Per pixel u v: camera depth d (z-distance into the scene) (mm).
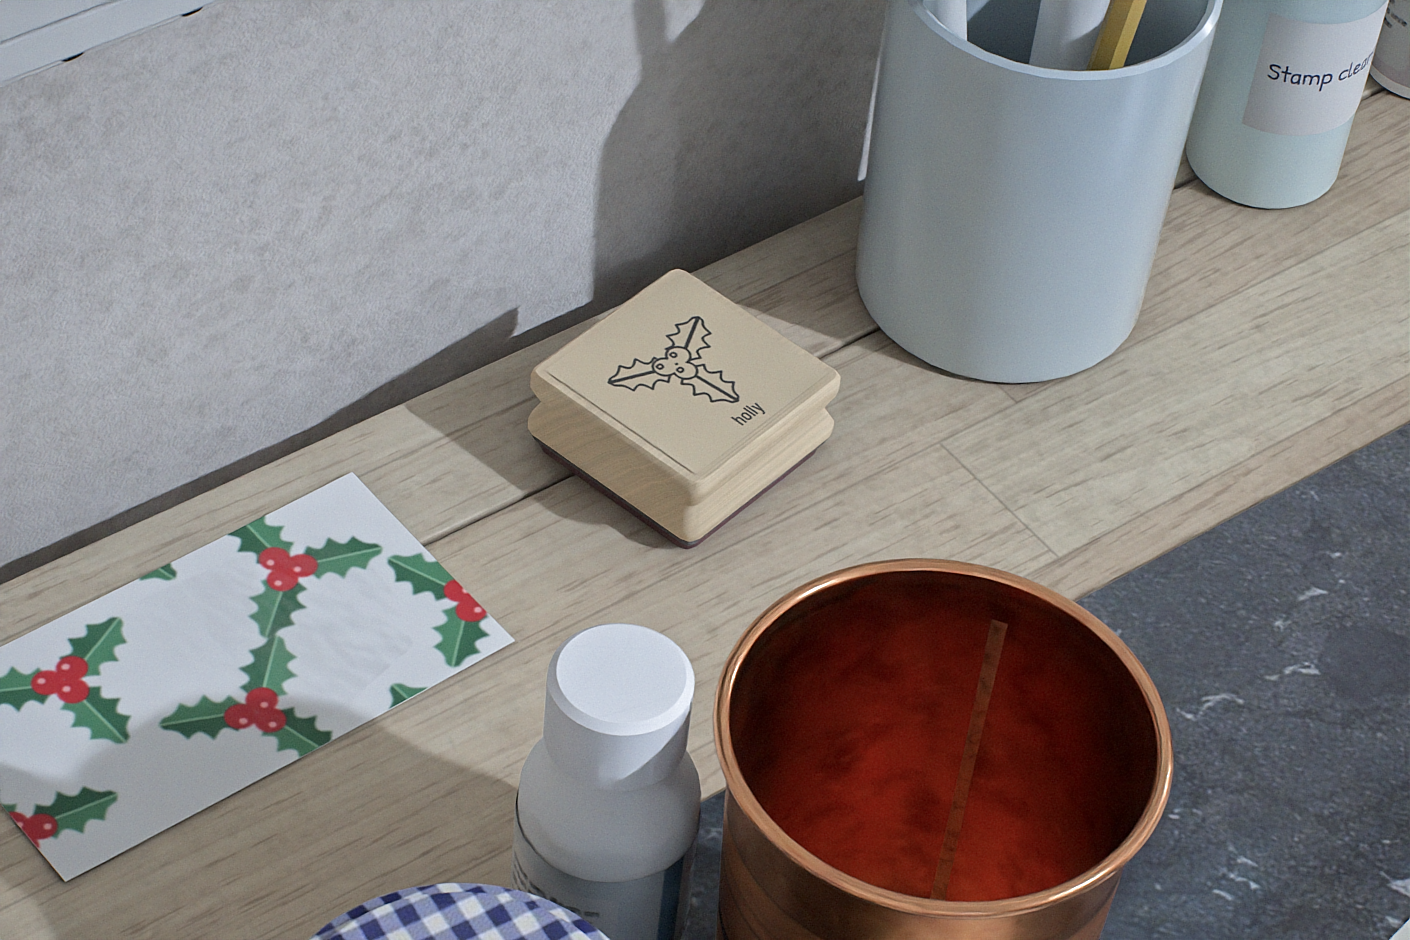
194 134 730
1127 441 812
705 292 800
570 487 789
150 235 742
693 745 741
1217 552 788
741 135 847
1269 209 870
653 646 624
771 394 779
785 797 674
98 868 708
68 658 744
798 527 786
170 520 773
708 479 761
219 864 711
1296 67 835
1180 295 846
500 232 814
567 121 803
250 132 740
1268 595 780
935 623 652
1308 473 809
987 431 810
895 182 796
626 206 837
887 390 817
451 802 726
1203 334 838
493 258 819
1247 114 849
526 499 786
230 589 760
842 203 892
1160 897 721
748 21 820
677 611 766
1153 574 782
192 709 737
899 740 674
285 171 755
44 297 734
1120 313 817
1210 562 786
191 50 714
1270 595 780
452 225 801
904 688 664
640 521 783
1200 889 723
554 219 823
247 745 732
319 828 719
